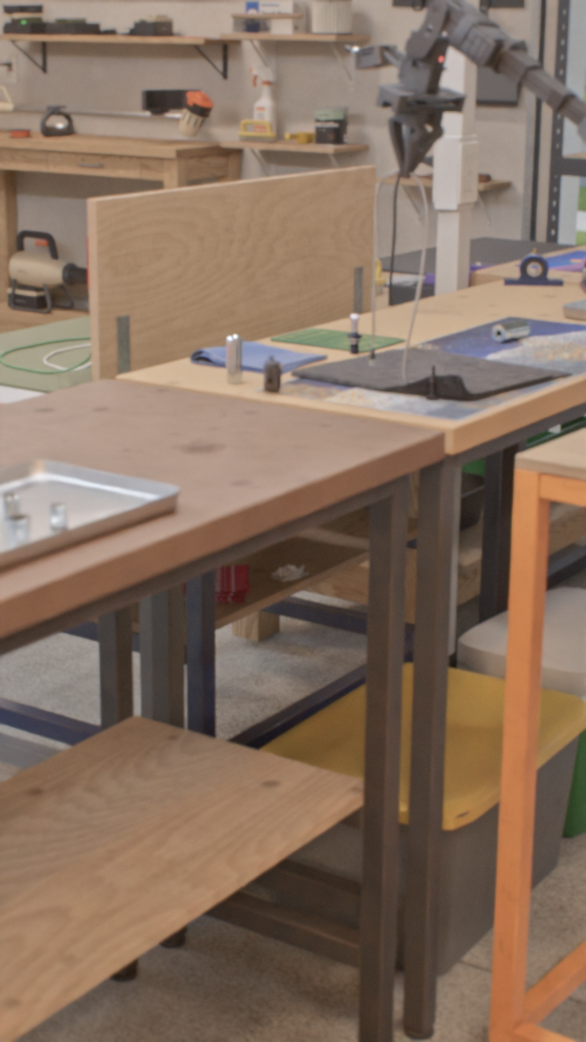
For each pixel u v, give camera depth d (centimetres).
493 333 272.6
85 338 328.1
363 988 234.5
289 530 194.9
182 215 291.0
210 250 299.0
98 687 374.8
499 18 620.9
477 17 215.8
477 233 645.5
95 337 278.6
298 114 677.0
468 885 262.8
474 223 645.2
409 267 419.3
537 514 205.6
